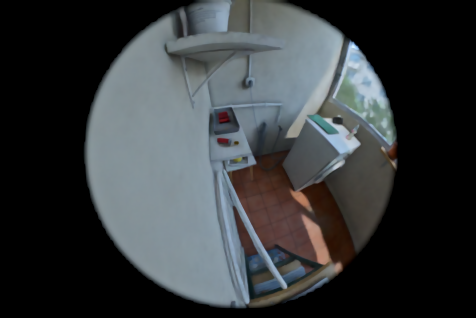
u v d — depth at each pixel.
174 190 0.093
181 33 0.105
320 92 0.876
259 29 0.386
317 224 0.840
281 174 1.352
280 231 0.858
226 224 0.254
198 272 0.062
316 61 0.585
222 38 0.085
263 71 0.658
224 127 0.497
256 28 0.379
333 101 0.878
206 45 0.093
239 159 0.912
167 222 0.063
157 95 0.077
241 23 0.342
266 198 1.132
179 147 0.128
